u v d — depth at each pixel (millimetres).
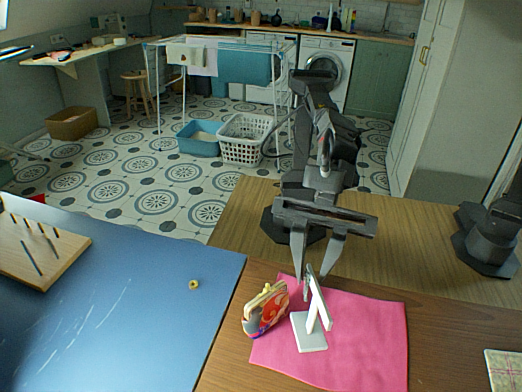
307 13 3598
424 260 811
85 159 2453
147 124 3099
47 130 2859
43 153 2518
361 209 994
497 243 756
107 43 2946
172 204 2002
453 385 426
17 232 640
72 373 419
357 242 863
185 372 440
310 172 343
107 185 2152
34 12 2331
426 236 894
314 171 341
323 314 354
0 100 2304
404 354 472
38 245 613
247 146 2539
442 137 1584
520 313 532
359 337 499
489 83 1371
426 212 994
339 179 335
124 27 3118
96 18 2783
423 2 3193
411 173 1749
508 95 1371
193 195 2097
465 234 893
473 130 1515
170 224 1837
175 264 617
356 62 3206
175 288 568
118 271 593
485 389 415
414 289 728
